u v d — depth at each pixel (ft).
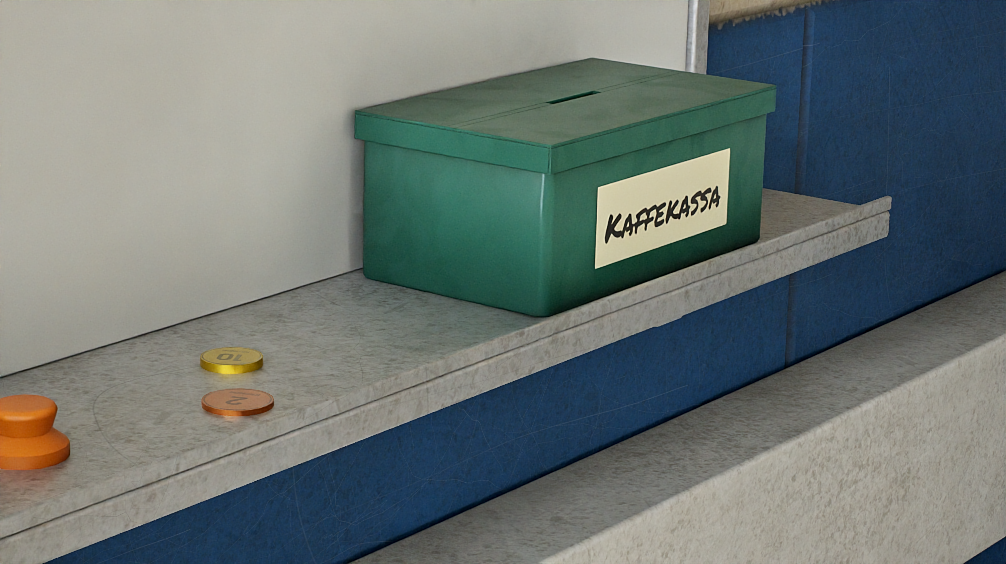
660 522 3.398
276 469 2.429
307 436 2.459
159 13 2.677
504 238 2.853
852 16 4.039
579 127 2.879
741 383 3.955
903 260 4.352
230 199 2.824
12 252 2.564
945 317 4.343
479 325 2.817
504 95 3.058
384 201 2.951
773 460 3.633
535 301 2.844
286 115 2.877
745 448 3.633
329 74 2.927
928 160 4.362
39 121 2.562
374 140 2.935
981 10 4.429
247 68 2.808
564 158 2.807
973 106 4.473
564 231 2.842
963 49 4.397
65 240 2.623
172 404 2.513
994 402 4.251
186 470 2.327
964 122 4.454
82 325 2.666
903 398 3.955
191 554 2.939
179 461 2.311
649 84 3.153
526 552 3.211
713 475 3.516
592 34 3.363
